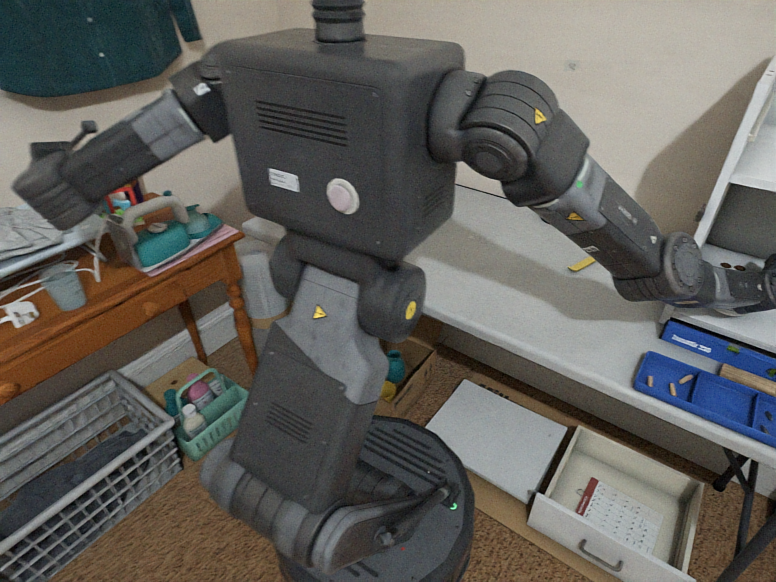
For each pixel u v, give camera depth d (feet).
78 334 3.568
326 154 1.956
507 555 4.435
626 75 3.860
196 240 4.171
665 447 5.302
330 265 2.397
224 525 4.699
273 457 2.598
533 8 4.029
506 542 4.529
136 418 5.435
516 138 1.708
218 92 2.381
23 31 3.608
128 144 2.378
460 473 4.201
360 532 2.657
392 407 5.284
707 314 3.192
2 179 4.108
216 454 2.805
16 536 3.836
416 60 1.712
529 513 4.727
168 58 4.637
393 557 3.644
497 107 1.718
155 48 4.448
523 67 4.310
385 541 2.887
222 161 5.787
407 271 2.361
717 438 2.670
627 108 3.970
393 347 6.315
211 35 5.135
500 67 4.433
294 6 5.505
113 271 3.921
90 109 4.459
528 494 4.774
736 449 2.634
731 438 2.624
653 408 2.826
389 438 4.498
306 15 5.465
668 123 3.847
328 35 1.905
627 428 5.489
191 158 5.448
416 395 5.801
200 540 4.587
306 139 1.973
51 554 4.364
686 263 2.180
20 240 3.478
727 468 4.691
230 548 4.523
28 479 4.913
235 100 2.079
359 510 2.649
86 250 4.164
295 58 1.821
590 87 4.061
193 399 5.395
